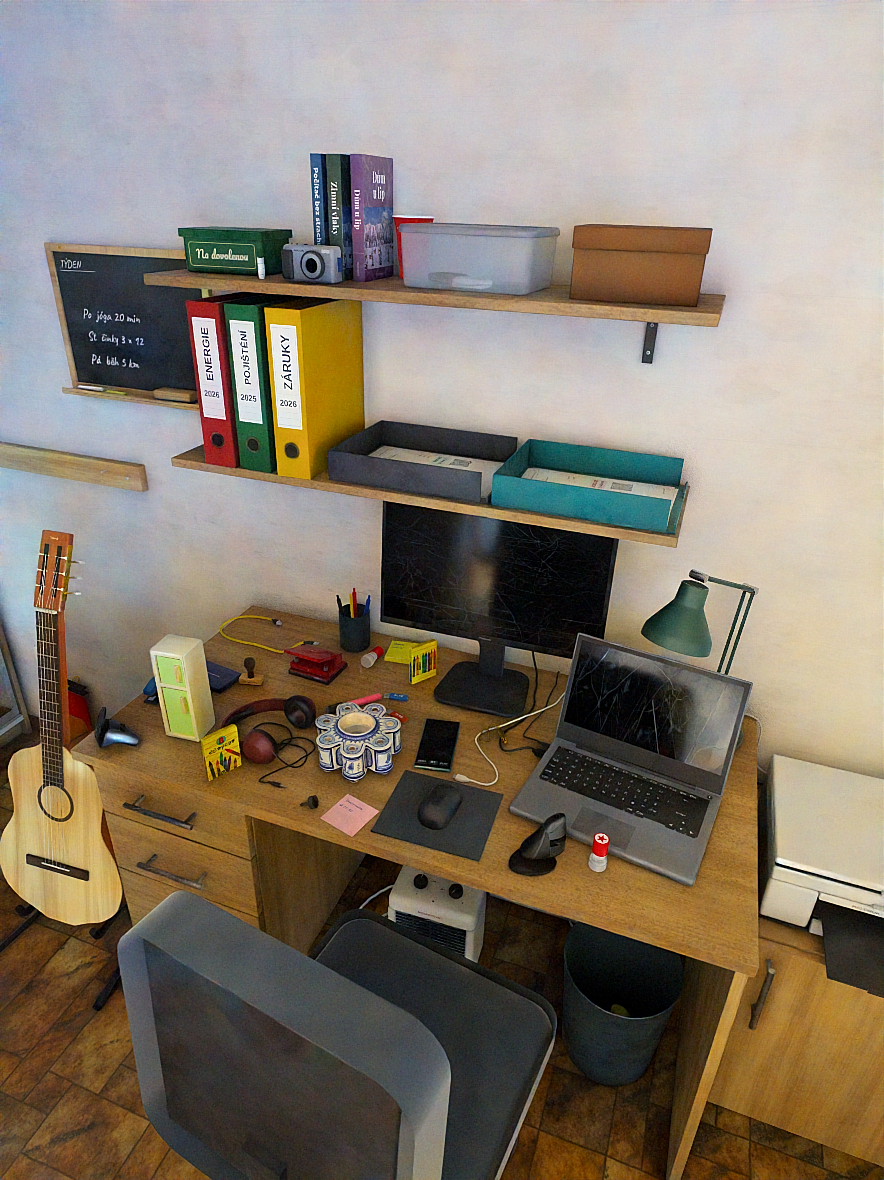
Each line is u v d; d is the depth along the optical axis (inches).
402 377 63.66
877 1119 56.03
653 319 44.29
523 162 53.39
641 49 48.20
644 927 45.52
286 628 75.81
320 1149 32.89
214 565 80.53
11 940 75.32
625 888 48.08
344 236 52.89
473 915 68.62
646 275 45.57
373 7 52.53
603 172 51.91
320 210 52.46
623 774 56.73
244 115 58.90
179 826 57.70
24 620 96.25
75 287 70.92
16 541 90.21
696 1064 54.23
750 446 56.20
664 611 51.28
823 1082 56.35
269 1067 32.61
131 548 83.85
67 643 95.16
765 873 54.55
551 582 59.96
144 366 72.03
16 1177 57.79
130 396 71.37
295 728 61.64
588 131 51.17
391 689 66.88
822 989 52.55
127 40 59.61
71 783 68.68
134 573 85.40
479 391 61.80
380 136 56.02
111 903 70.62
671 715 55.84
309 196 59.83
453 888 70.40
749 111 47.61
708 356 54.57
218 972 31.60
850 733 63.19
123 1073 64.79
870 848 52.80
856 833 54.04
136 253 66.83
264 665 69.76
